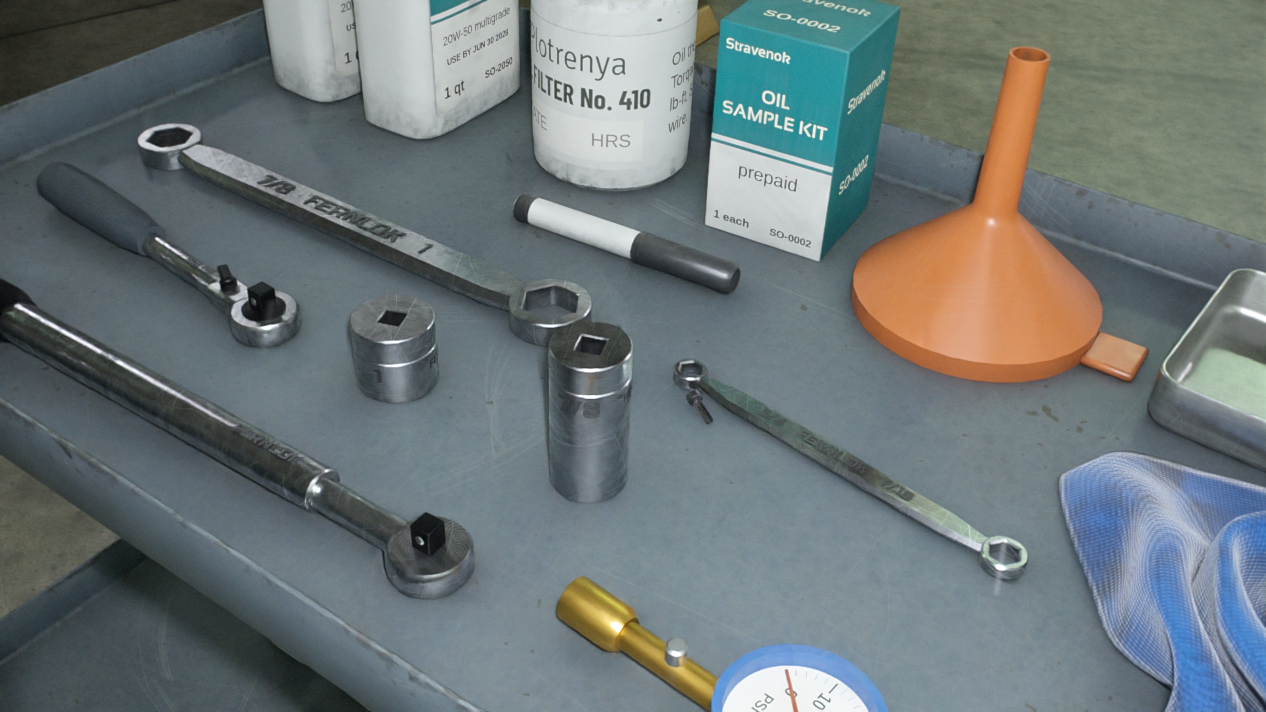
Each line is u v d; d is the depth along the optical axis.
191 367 0.578
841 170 0.648
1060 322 0.595
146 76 0.777
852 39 0.609
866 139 0.669
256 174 0.701
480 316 0.618
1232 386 0.591
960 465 0.542
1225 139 2.711
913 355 0.598
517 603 0.471
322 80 0.789
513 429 0.551
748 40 0.621
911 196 0.729
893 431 0.559
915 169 0.730
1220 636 0.419
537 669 0.447
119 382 0.538
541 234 0.682
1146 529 0.470
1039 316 0.591
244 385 0.569
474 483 0.522
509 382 0.577
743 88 0.637
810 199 0.651
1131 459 0.540
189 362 0.581
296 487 0.494
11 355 0.581
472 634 0.458
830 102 0.616
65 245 0.657
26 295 0.584
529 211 0.679
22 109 0.717
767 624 0.467
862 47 0.611
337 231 0.661
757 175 0.660
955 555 0.499
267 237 0.670
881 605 0.476
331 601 0.469
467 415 0.557
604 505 0.515
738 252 0.674
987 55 3.029
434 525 0.467
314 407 0.558
